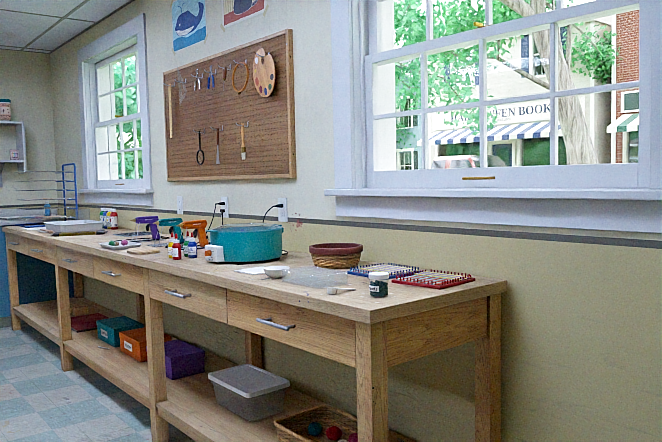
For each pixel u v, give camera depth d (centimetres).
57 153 566.8
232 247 239.9
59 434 286.7
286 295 181.8
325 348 172.2
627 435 166.7
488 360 191.8
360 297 170.0
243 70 302.0
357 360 161.7
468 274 205.8
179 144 362.1
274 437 232.7
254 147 298.8
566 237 177.2
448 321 178.7
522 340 191.0
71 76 520.3
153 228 347.7
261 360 307.3
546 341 184.5
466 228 205.2
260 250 241.4
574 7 175.6
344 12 242.6
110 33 439.0
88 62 492.0
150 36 390.2
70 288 532.1
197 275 225.8
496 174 200.4
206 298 226.0
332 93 254.4
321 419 240.6
